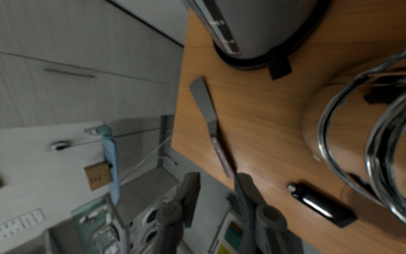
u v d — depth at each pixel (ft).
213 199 5.157
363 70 0.272
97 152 4.174
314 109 0.428
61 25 1.677
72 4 1.685
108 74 2.316
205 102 0.915
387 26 0.409
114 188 4.032
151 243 6.495
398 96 0.185
